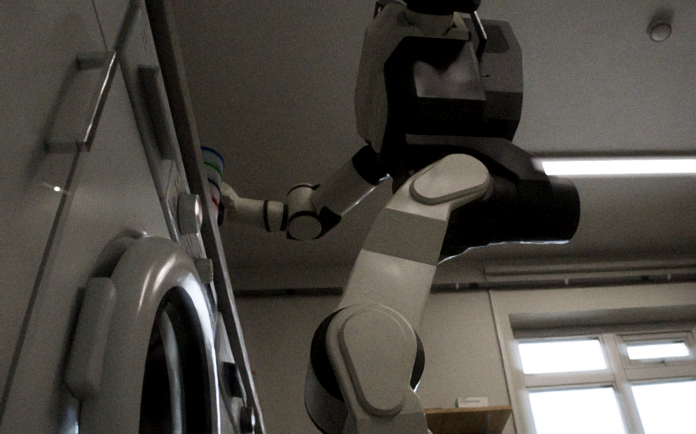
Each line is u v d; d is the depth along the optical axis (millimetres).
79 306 553
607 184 3410
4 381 395
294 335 3531
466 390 3321
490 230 1060
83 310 515
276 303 3662
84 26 551
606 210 3566
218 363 1145
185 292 749
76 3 532
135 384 519
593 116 3054
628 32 2704
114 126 633
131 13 698
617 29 2692
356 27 2655
